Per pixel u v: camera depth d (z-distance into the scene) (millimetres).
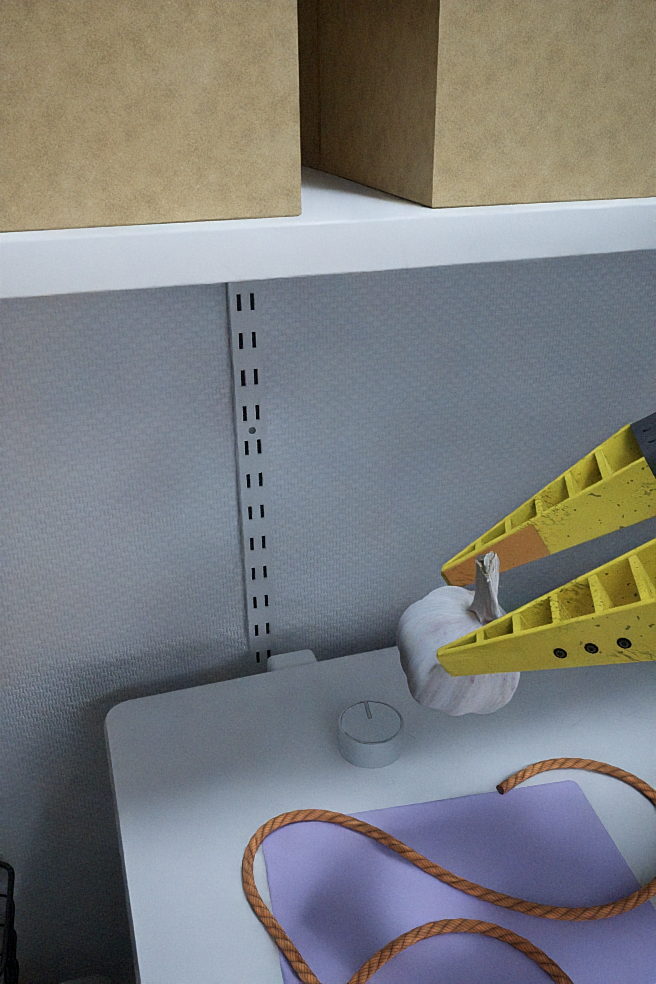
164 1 277
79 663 809
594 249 344
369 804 616
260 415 749
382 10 358
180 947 515
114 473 744
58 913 925
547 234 335
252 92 296
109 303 685
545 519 371
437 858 570
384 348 774
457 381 811
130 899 549
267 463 770
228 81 293
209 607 828
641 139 346
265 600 832
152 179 298
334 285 736
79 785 865
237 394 735
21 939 924
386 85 364
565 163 341
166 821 603
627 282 824
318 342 752
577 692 726
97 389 710
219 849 581
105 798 882
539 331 816
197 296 704
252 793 626
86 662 811
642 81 336
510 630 326
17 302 664
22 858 881
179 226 300
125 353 705
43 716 820
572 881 553
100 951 966
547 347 826
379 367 780
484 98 321
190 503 777
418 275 756
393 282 751
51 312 674
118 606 797
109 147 290
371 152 393
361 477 821
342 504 827
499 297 788
